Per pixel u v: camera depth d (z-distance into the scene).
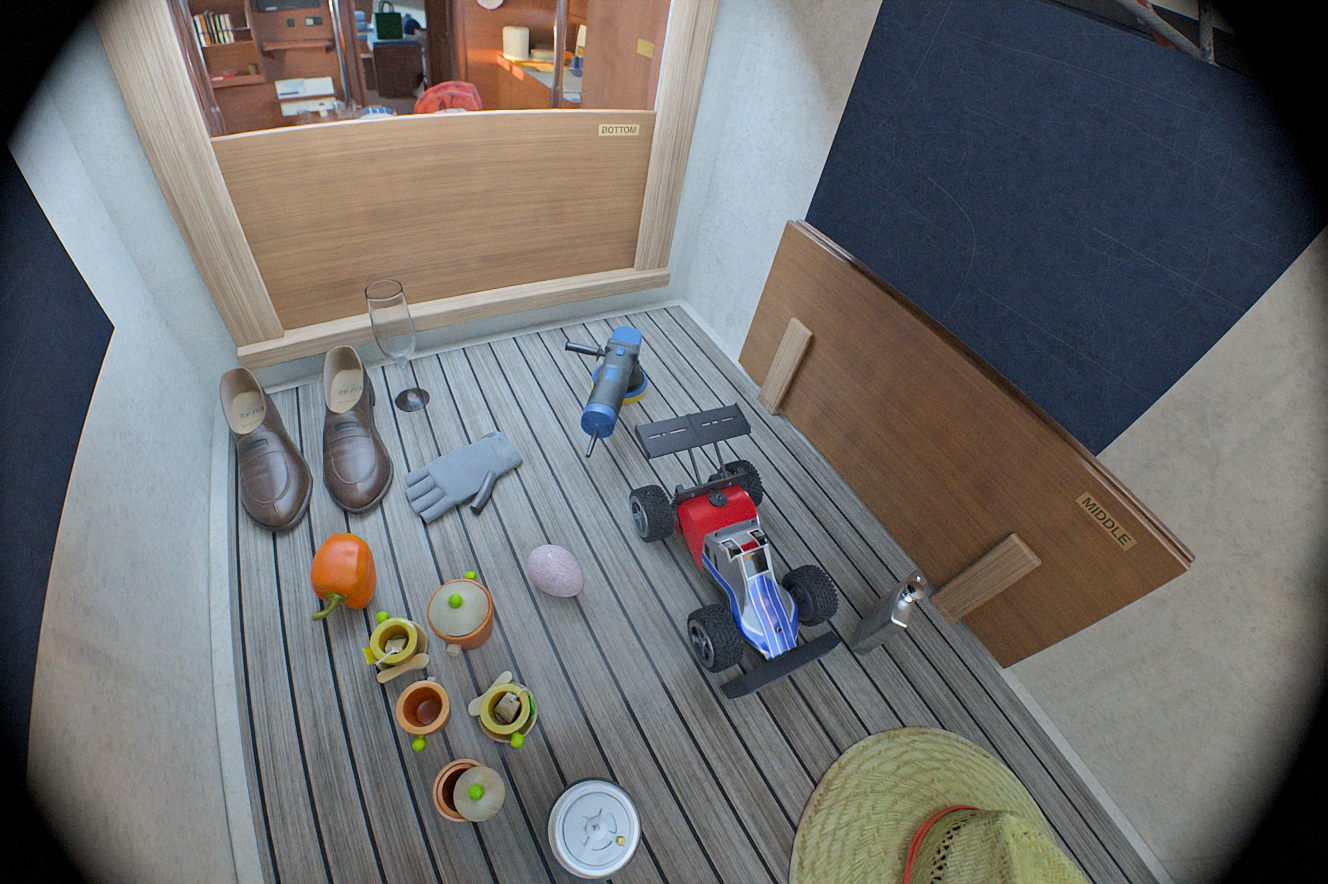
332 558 0.525
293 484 0.620
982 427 0.572
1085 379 0.401
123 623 0.361
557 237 0.852
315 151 0.565
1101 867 0.467
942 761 0.526
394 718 0.493
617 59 1.236
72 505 0.337
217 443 0.678
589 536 0.685
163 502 0.495
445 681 0.529
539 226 0.819
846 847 0.453
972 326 0.486
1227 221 0.273
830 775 0.518
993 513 0.587
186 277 0.589
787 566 0.703
